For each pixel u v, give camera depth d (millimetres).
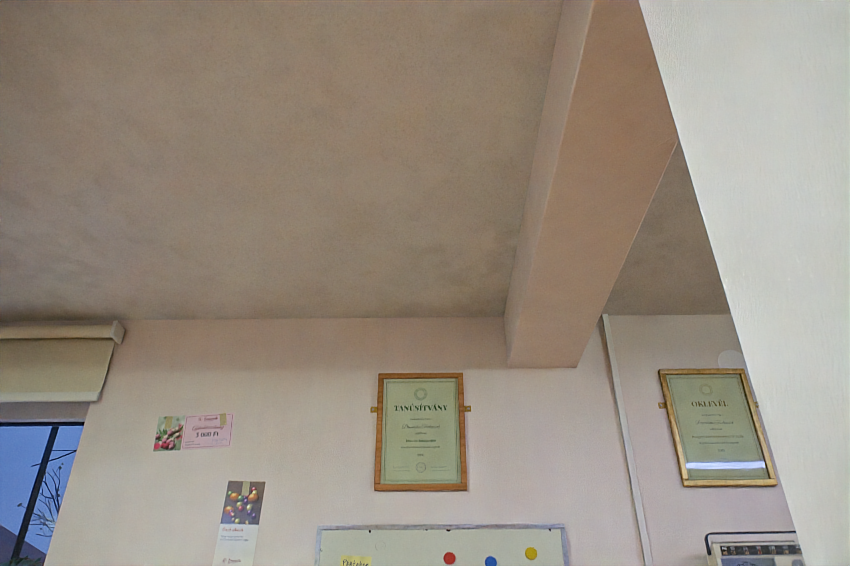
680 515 1634
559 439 1742
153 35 1105
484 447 1733
